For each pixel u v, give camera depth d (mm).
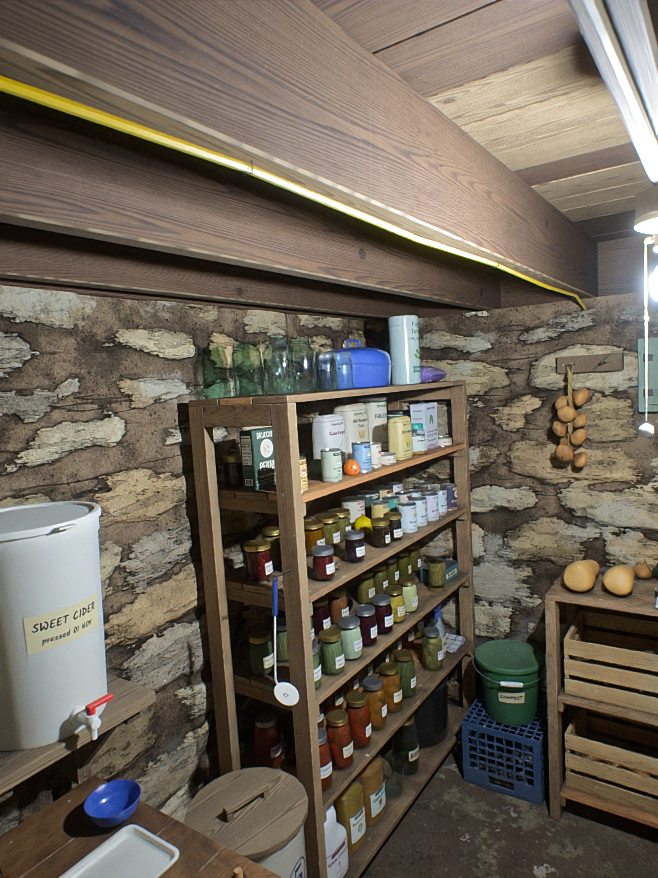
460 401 2703
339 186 862
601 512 2499
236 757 1951
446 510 2619
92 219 993
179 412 1893
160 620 1820
